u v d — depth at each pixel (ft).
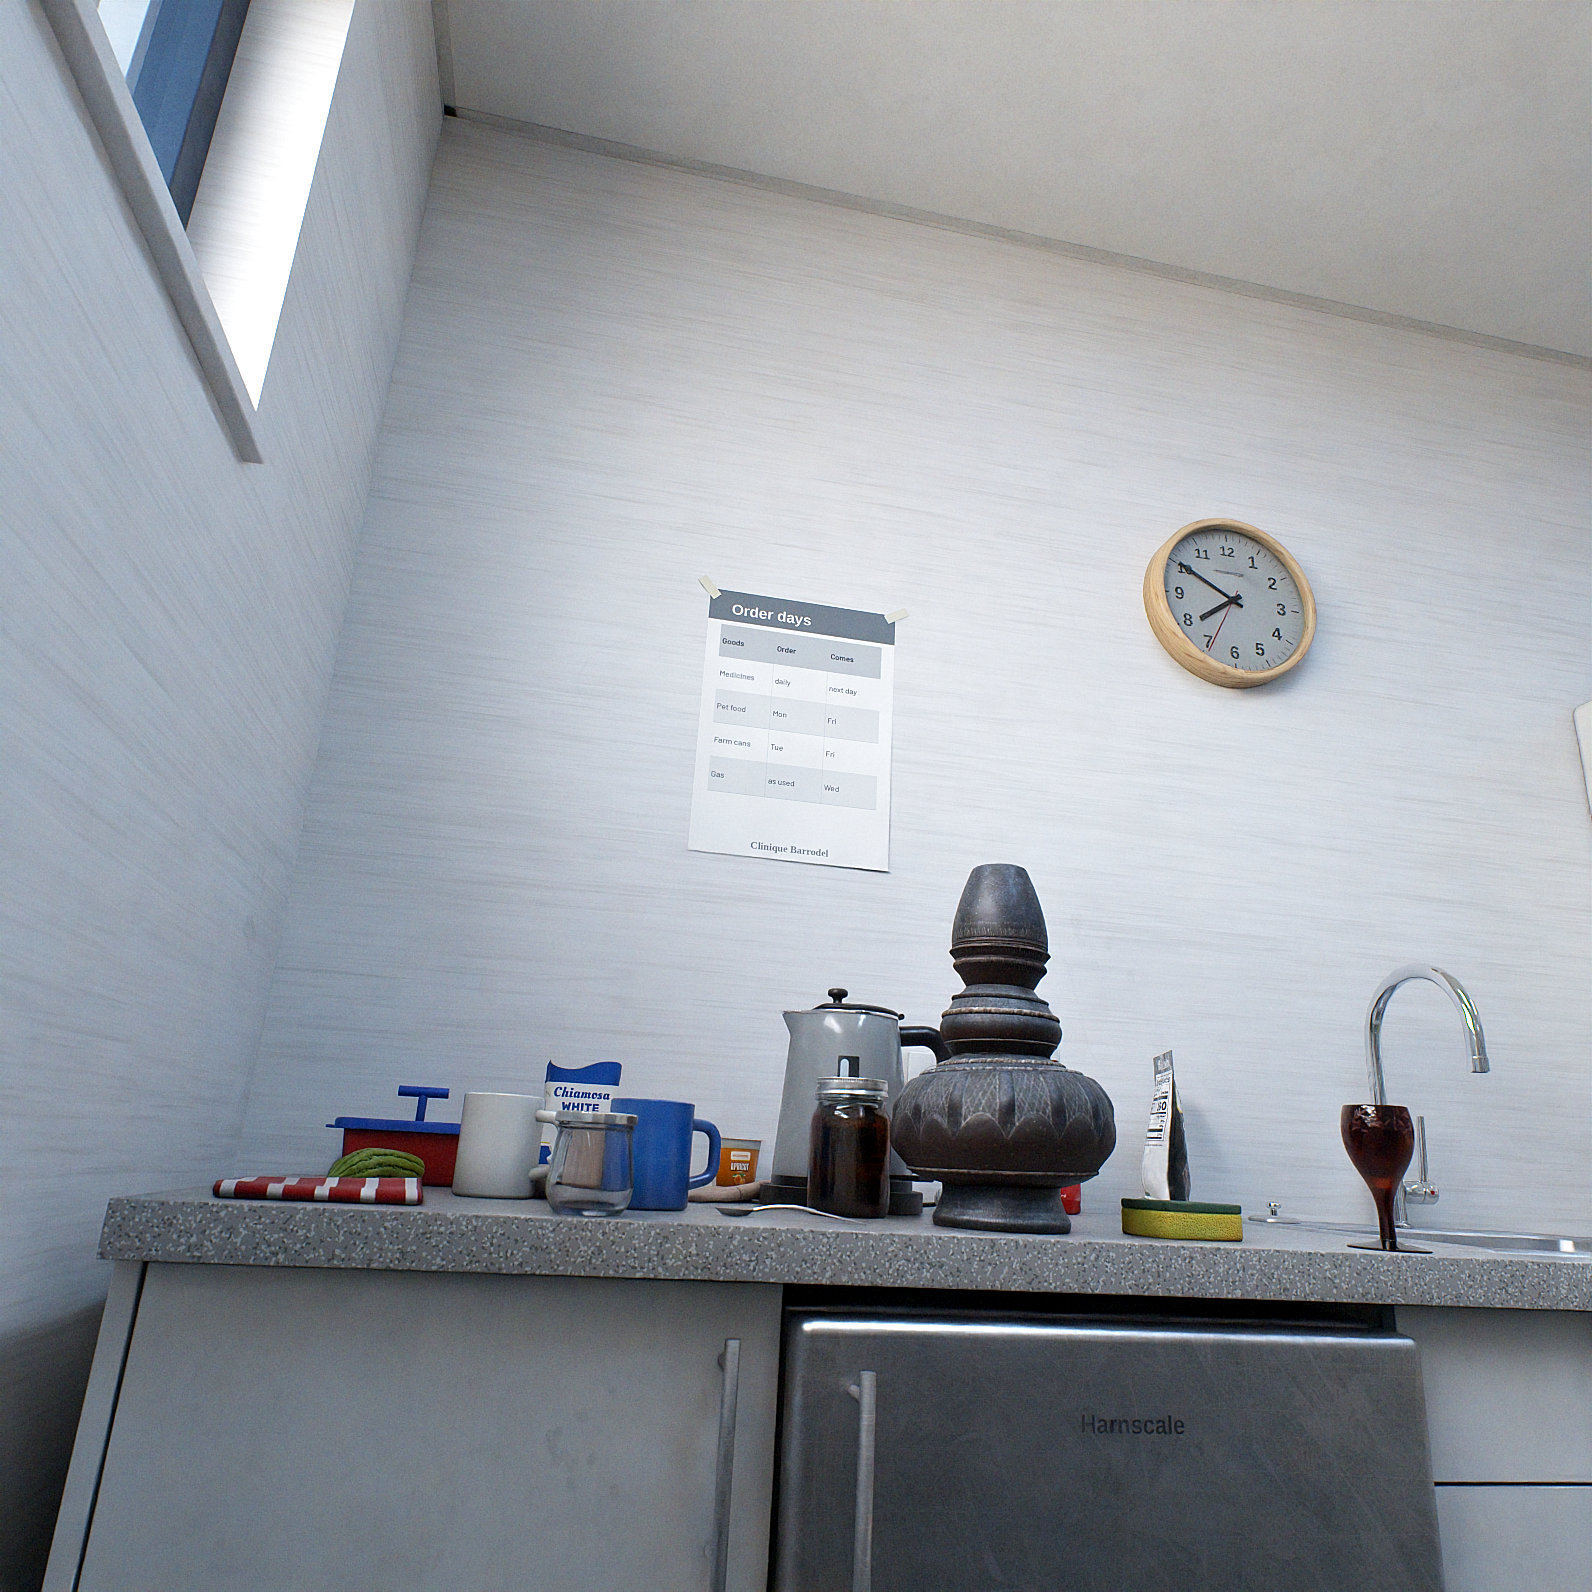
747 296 6.187
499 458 5.571
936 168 6.276
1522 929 6.038
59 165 2.252
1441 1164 5.524
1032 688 5.832
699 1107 4.853
